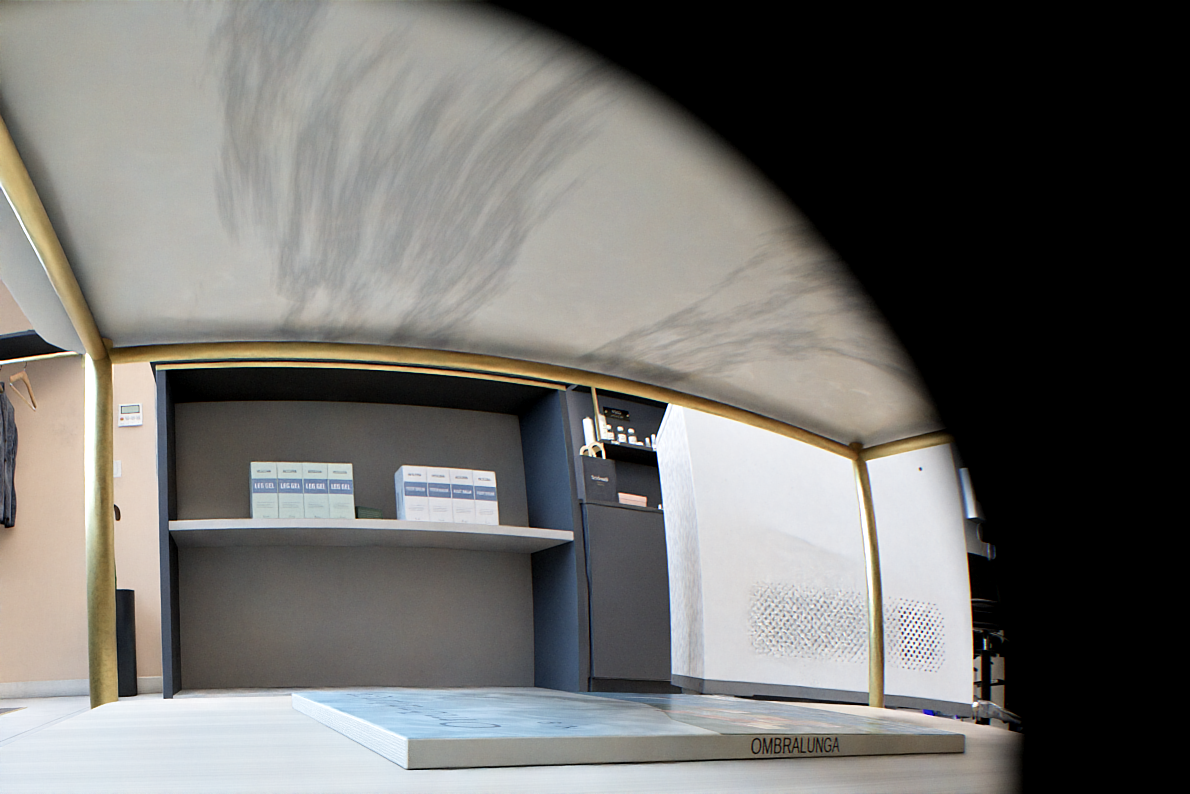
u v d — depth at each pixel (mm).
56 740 264
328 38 153
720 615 1514
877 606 451
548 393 1376
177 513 1650
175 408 1610
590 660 3051
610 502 2899
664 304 319
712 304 298
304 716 334
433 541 1537
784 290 246
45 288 368
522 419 1552
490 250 307
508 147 207
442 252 318
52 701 3233
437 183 249
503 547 1564
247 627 1684
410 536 1482
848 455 434
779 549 1398
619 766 175
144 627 3550
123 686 3355
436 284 360
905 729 195
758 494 1398
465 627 1664
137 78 180
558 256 297
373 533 1460
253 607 1677
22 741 265
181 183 264
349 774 175
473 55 149
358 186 261
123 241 319
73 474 3444
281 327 444
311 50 161
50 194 264
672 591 2007
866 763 165
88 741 258
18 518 3486
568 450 1346
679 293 299
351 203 278
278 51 163
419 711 252
